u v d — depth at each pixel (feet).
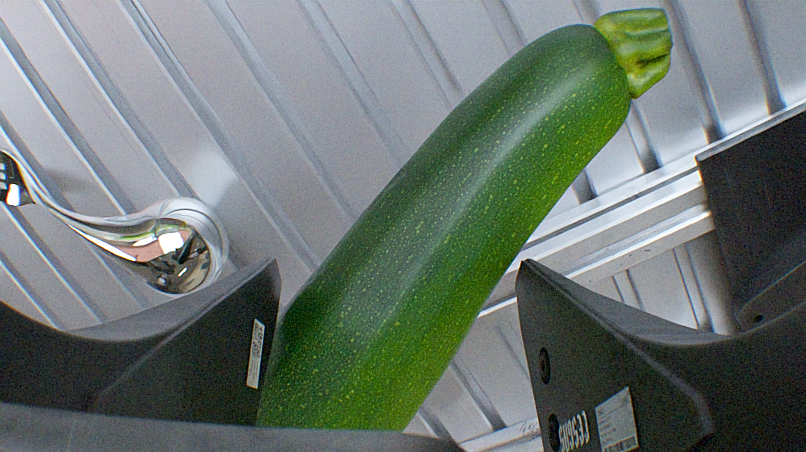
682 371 0.221
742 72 0.866
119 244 0.896
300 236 1.094
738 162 0.817
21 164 0.980
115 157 0.987
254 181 1.038
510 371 1.183
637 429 0.256
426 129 0.943
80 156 0.990
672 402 0.223
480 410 1.246
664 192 0.888
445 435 1.340
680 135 0.925
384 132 0.990
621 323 0.298
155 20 0.869
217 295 0.351
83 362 0.197
